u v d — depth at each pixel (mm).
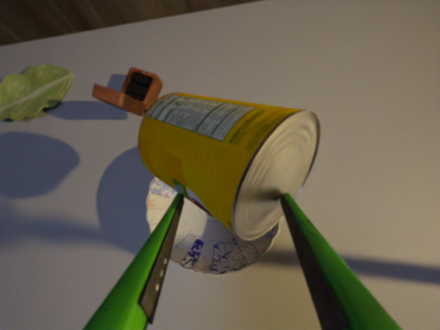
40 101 374
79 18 519
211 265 259
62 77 371
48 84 376
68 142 366
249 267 284
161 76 329
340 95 267
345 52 268
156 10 485
